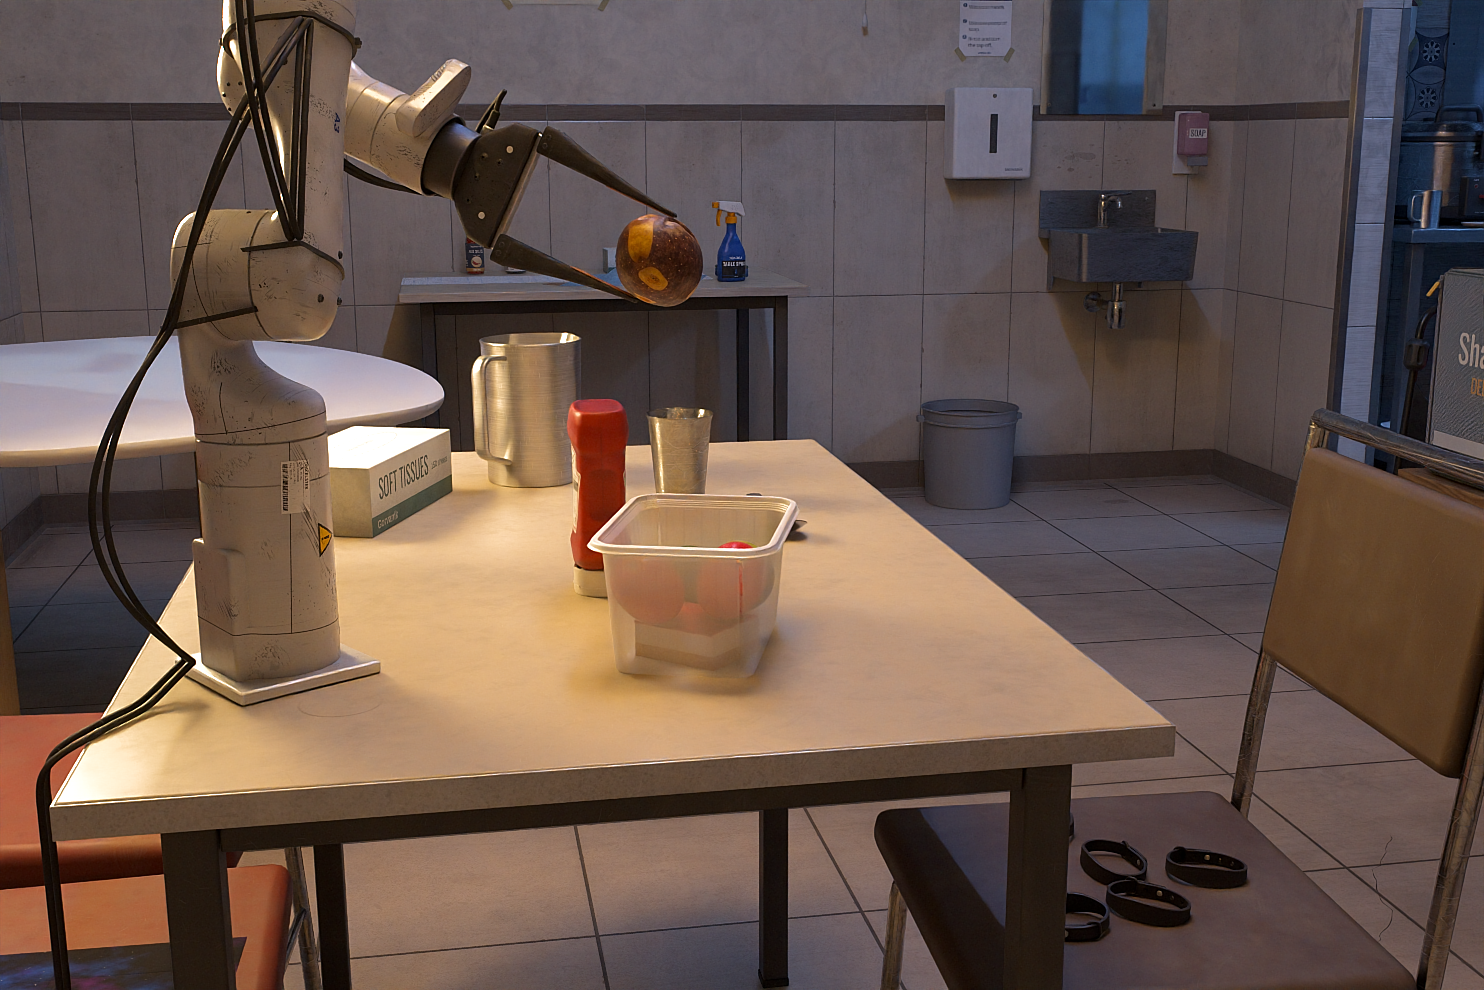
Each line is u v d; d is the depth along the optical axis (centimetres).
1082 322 537.8
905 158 514.8
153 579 431.1
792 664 122.6
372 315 494.4
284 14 112.0
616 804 109.5
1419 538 139.7
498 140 137.3
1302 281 494.3
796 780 105.6
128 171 472.6
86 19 461.9
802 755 105.3
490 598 140.5
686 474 174.3
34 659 364.6
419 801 101.1
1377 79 461.5
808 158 509.0
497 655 124.9
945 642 127.9
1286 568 161.9
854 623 133.0
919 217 519.8
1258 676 167.5
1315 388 489.5
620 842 268.7
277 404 113.0
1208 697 338.2
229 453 112.9
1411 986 133.2
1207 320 546.0
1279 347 509.6
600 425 135.7
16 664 361.1
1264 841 158.5
